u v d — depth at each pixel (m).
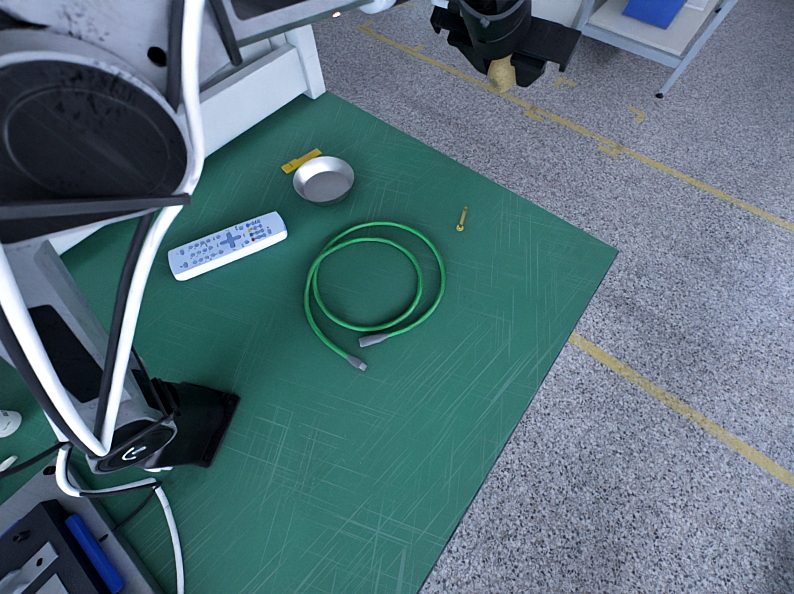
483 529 0.988
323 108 0.664
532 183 1.616
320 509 0.360
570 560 0.956
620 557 0.960
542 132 1.784
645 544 0.974
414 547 0.345
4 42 0.086
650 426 1.120
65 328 0.169
